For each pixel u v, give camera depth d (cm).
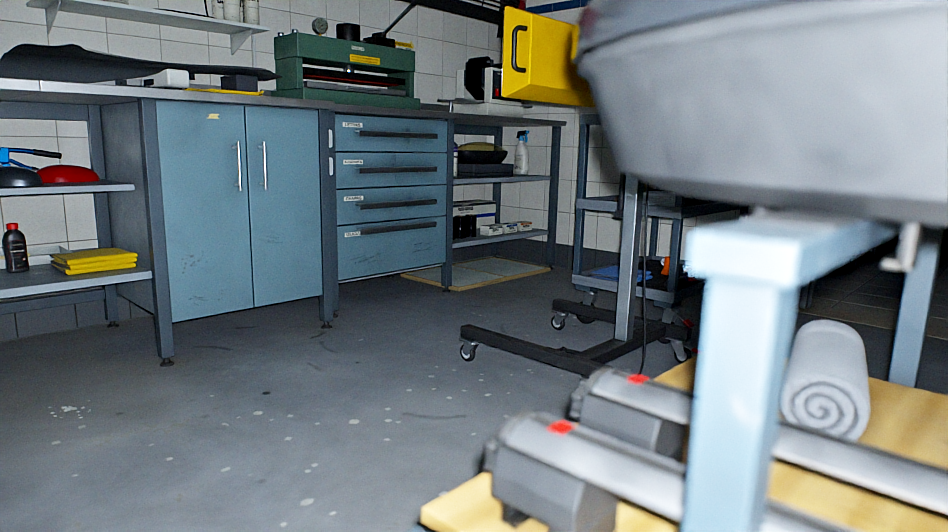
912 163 36.9
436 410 172.2
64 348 214.2
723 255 34.1
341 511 123.5
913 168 36.9
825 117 39.9
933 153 35.7
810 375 78.4
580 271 255.0
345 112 252.1
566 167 368.6
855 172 39.8
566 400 181.0
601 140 349.7
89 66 212.6
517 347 192.7
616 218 349.7
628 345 195.8
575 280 255.1
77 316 236.9
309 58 258.5
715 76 45.8
